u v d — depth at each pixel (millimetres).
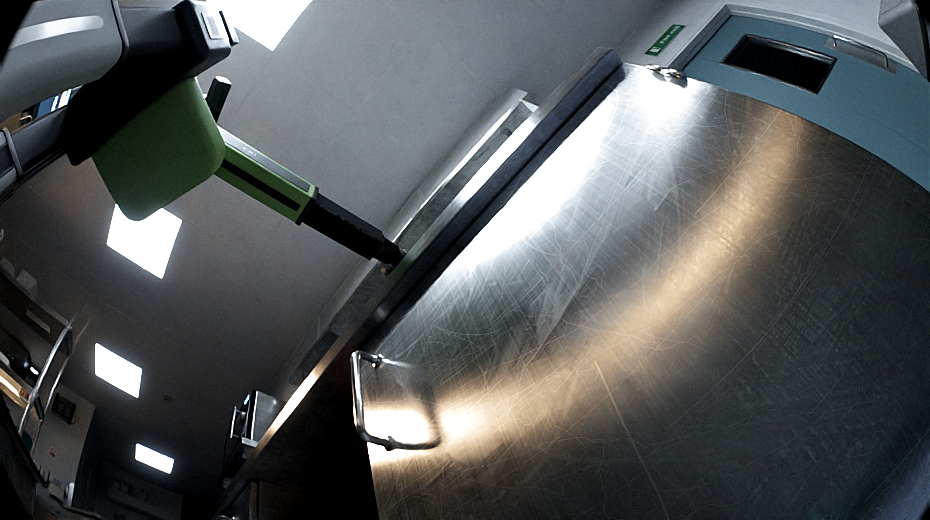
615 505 202
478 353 377
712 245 242
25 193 1172
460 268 476
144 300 2069
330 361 586
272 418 1502
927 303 91
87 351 2053
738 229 229
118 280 1903
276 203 903
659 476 193
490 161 500
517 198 457
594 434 244
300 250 2298
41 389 1745
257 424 1410
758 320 192
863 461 95
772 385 167
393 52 1797
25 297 938
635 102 376
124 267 1879
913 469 60
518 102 1230
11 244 1229
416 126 2081
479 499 282
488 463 297
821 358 147
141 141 558
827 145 184
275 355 2713
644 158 331
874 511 71
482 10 1777
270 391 2824
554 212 394
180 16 414
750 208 227
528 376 316
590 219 350
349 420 683
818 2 931
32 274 1469
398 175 2222
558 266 353
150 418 2701
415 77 1914
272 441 667
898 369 99
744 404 175
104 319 1994
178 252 1999
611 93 416
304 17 1532
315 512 792
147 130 553
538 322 339
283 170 917
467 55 1916
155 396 2571
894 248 123
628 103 384
